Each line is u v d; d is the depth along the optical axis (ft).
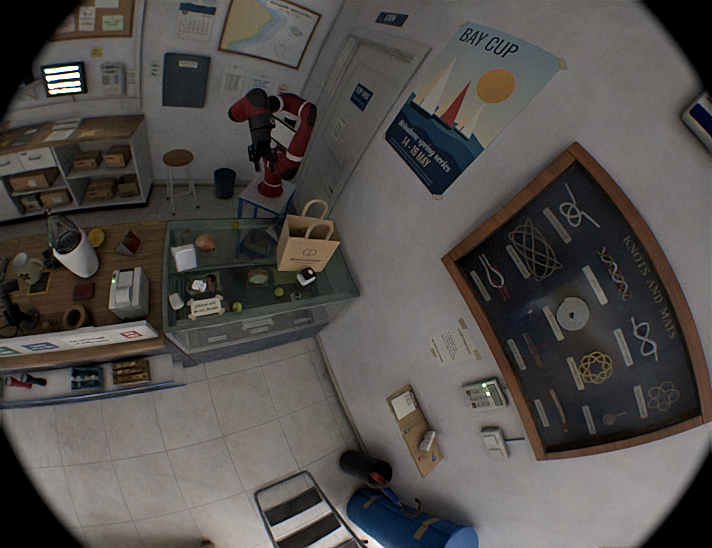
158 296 2.190
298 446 4.245
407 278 3.143
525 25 1.057
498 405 1.984
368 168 3.555
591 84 0.864
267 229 3.640
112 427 2.148
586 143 1.109
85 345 1.247
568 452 1.154
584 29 0.632
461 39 1.694
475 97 1.844
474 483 2.210
